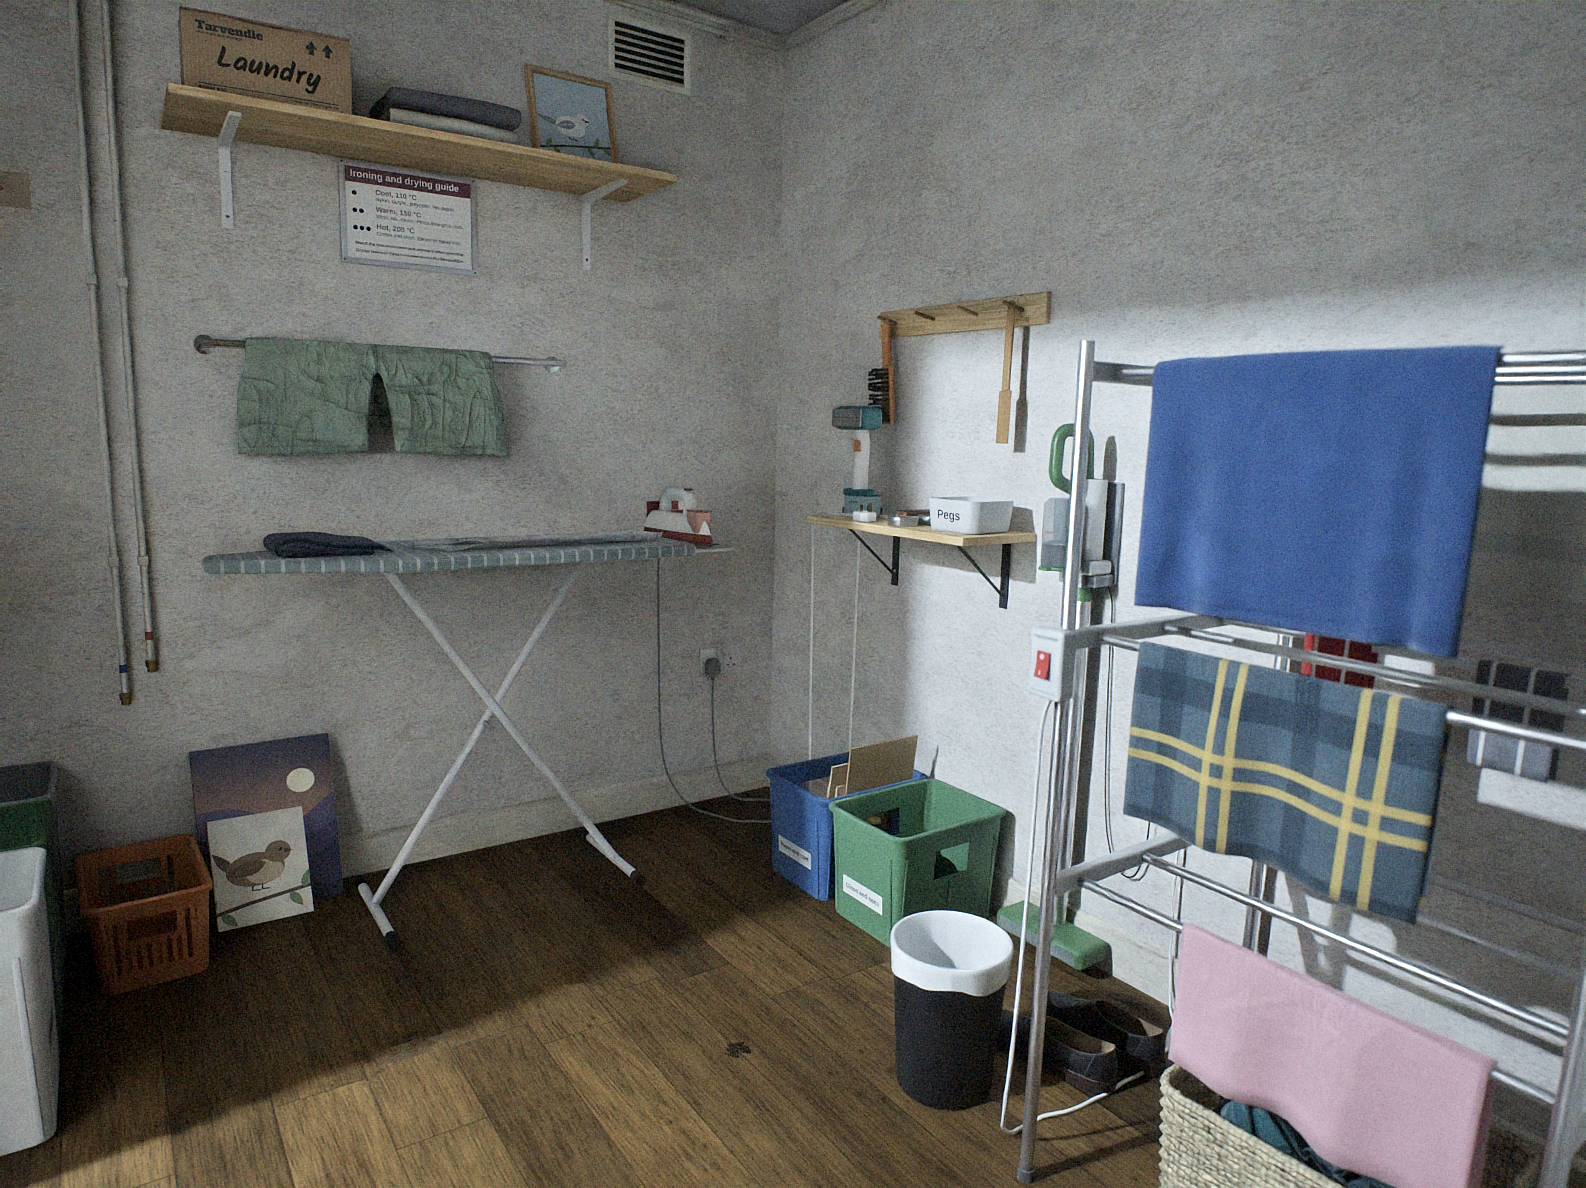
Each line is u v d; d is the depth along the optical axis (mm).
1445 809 1603
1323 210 1692
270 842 2309
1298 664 1791
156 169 2097
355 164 2312
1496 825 1543
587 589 2825
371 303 2386
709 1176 1549
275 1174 1519
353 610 2468
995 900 2451
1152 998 2081
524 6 2484
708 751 3147
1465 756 1573
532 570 2723
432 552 2207
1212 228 1864
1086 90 2072
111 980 1968
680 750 3086
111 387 2110
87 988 1997
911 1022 1713
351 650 2479
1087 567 2059
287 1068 1774
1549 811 1481
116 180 2037
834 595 2932
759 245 2981
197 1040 1844
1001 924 2291
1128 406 2049
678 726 3069
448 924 2314
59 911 2013
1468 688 1183
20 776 2089
